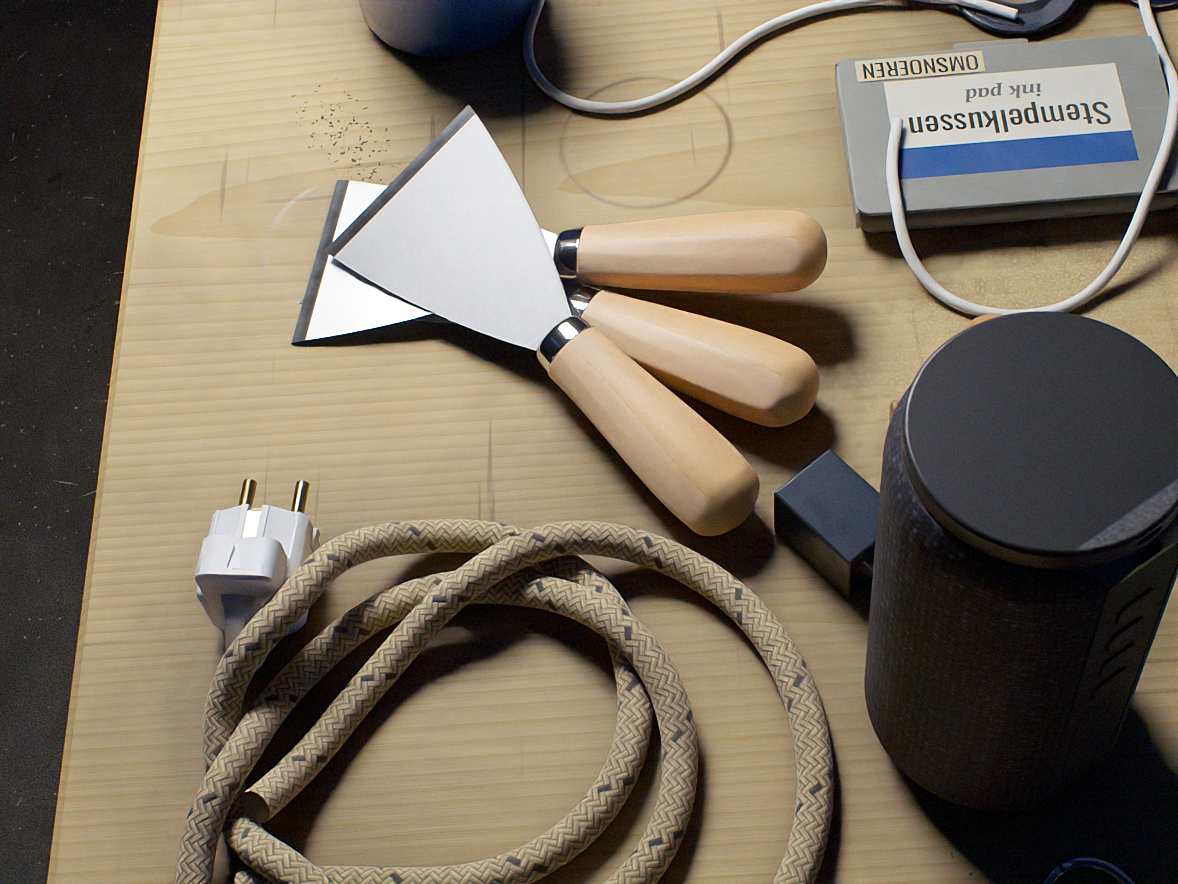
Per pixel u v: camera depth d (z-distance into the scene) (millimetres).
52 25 2111
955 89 739
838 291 713
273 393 709
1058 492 466
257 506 683
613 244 700
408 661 635
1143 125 722
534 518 670
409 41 785
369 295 723
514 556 636
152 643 656
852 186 720
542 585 638
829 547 626
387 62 796
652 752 619
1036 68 742
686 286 694
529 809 612
